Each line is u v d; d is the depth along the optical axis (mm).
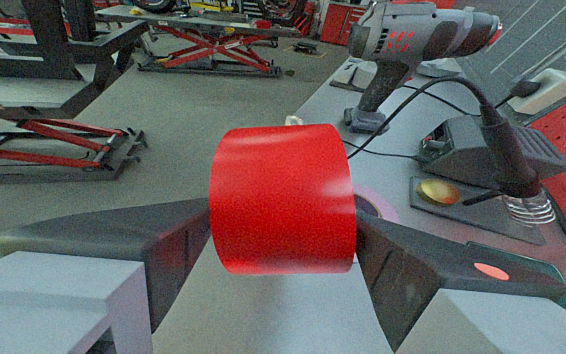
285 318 160
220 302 163
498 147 174
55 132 1180
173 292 51
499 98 516
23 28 1780
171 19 2061
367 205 234
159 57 2834
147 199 1201
